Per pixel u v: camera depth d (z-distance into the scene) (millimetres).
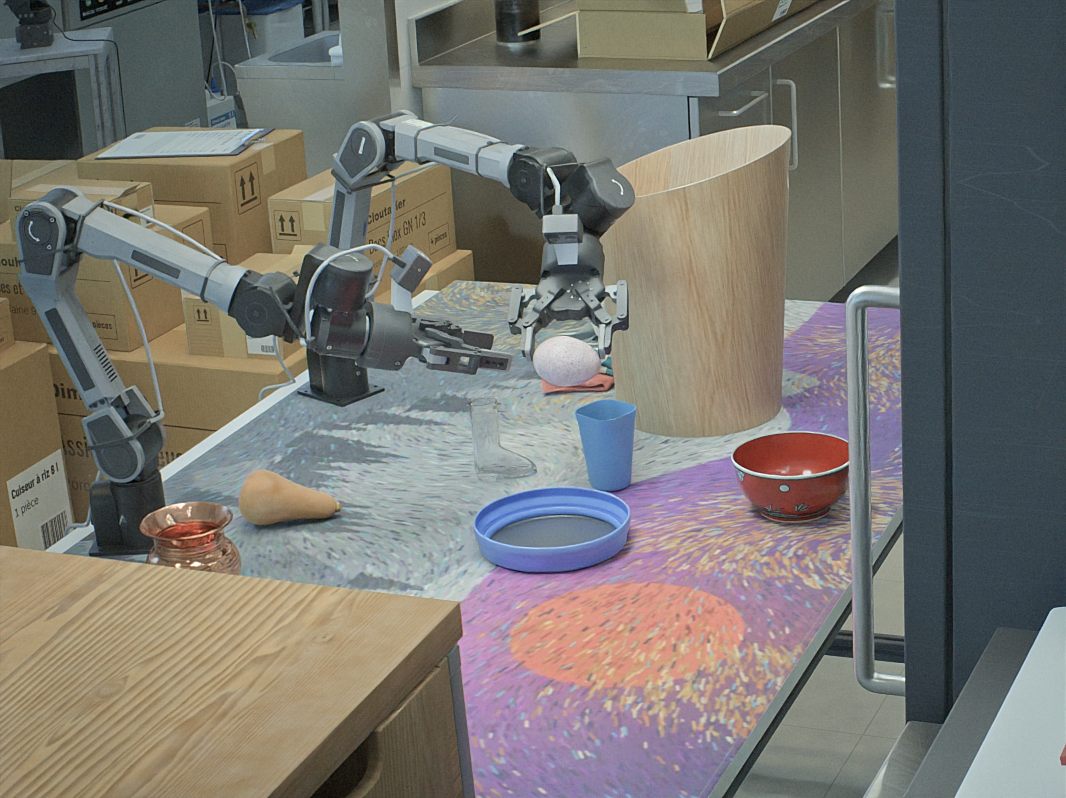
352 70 4475
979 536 1755
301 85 4609
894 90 5750
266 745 1601
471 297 3392
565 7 5152
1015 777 1402
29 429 3783
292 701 1668
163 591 1866
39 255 2346
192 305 3834
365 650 1752
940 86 1635
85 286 3879
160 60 6886
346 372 2939
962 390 1715
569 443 2782
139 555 2471
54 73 6471
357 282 2348
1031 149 1630
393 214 2886
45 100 6516
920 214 1675
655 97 4403
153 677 1708
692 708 2101
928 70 1633
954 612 1786
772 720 2165
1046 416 1701
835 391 2940
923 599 1790
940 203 1667
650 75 4387
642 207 2673
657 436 2798
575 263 2557
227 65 7517
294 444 2803
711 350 2744
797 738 3596
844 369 3023
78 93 6474
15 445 3746
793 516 2517
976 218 1662
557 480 2664
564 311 2548
